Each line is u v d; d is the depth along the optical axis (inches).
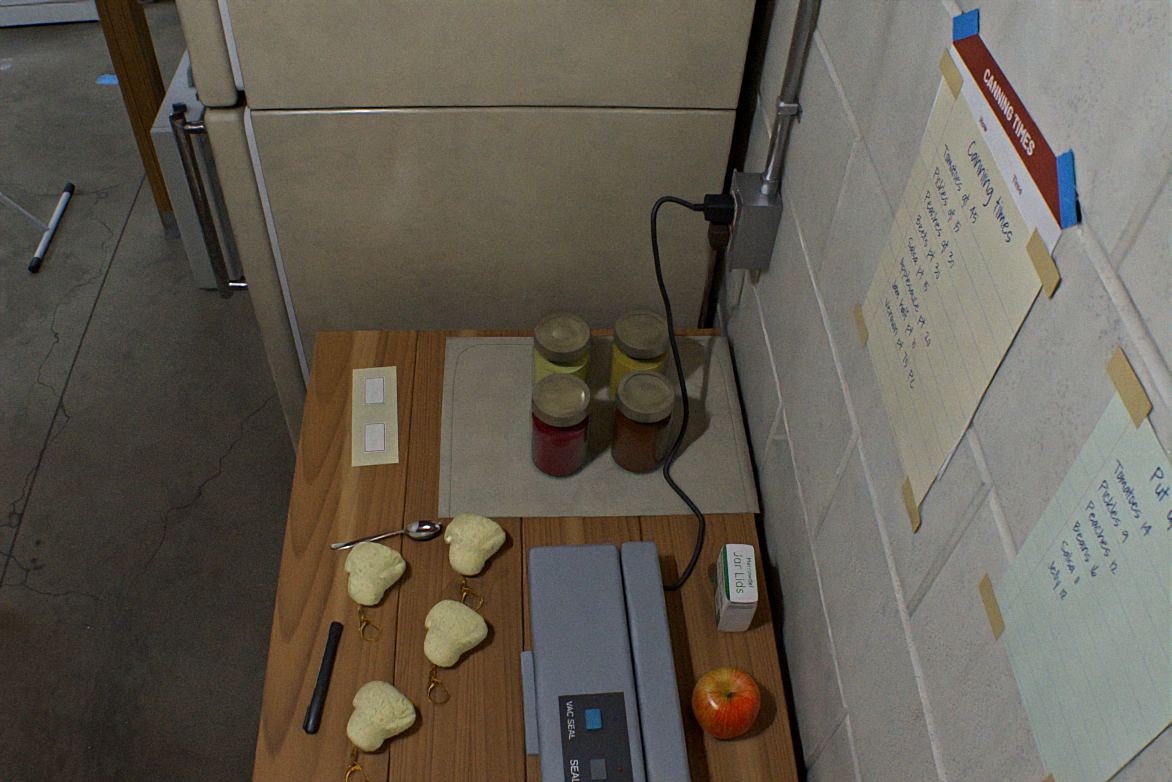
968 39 27.05
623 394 49.26
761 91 51.64
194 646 80.34
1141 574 19.30
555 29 47.02
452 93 49.46
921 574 31.37
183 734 75.37
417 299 60.30
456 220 55.79
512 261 58.37
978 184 26.81
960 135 27.83
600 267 59.08
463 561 47.11
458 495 51.05
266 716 42.94
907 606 32.57
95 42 139.74
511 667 45.17
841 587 39.47
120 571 84.39
